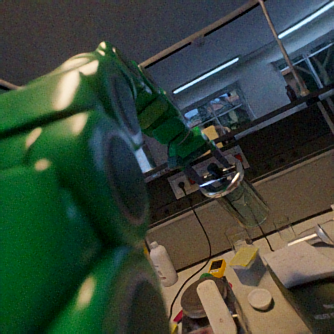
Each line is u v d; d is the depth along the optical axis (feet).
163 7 7.228
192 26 9.008
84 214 0.265
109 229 0.290
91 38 7.068
